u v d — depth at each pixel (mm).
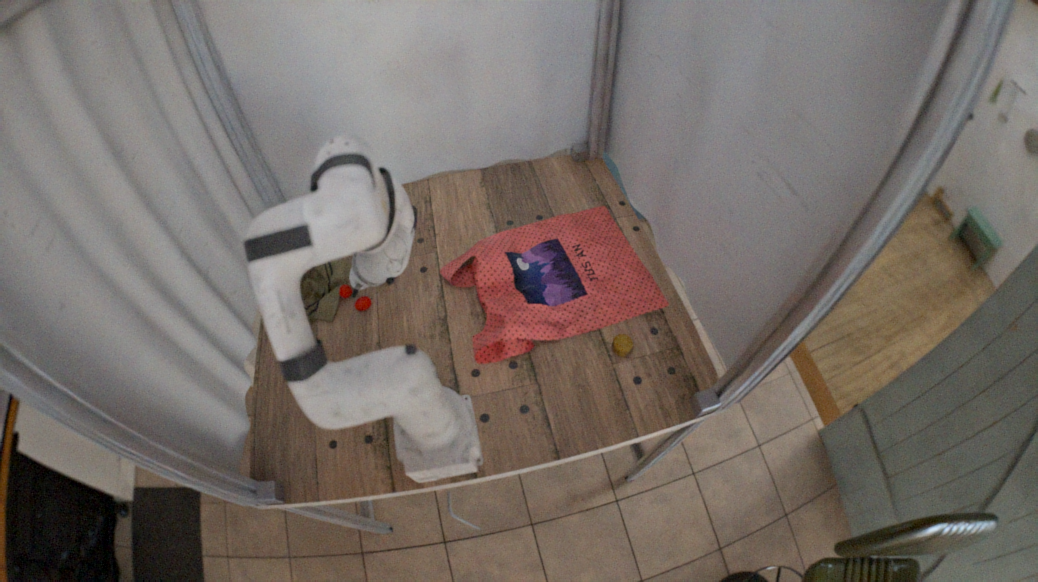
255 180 888
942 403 752
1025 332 465
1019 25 850
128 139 446
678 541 1199
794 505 1215
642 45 754
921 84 204
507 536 1245
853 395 1442
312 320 830
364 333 813
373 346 795
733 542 1172
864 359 1536
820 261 390
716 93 567
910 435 873
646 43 732
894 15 231
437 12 750
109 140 392
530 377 751
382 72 819
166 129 550
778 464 1318
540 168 1095
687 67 637
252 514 1246
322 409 438
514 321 758
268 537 1200
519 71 908
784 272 531
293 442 676
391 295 866
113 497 1086
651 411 703
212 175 726
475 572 1172
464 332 810
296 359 418
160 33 484
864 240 320
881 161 276
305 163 955
